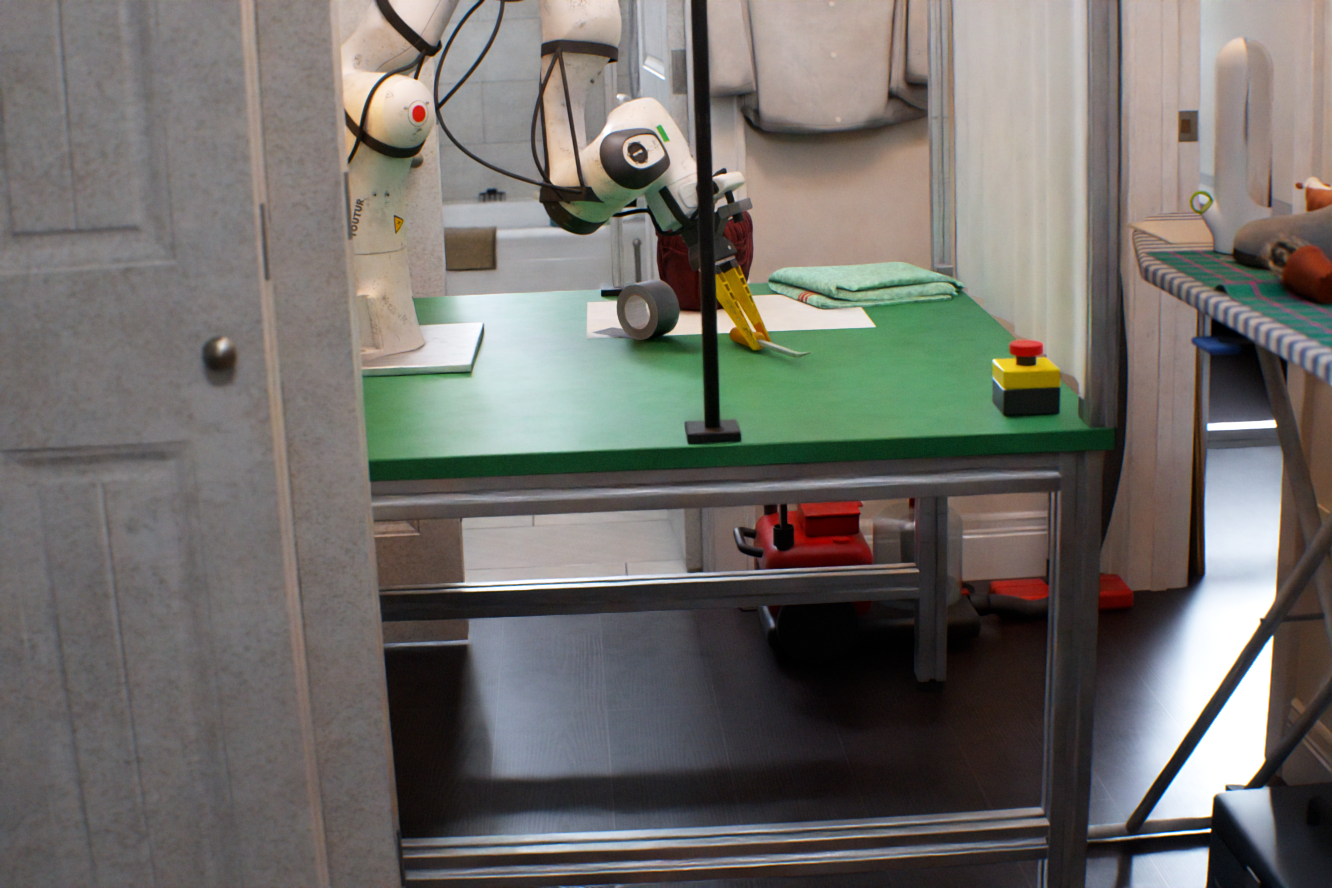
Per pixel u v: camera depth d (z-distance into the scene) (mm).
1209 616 3550
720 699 3267
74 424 1678
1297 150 2654
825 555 3373
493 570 4015
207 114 1617
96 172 1628
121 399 1675
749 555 3438
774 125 3531
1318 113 2579
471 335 2709
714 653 3486
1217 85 2141
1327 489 2647
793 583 3197
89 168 1627
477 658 3505
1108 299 2069
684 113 3705
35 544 1712
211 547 1715
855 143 3609
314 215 1886
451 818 2838
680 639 3565
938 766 2952
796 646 3389
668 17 3655
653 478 2118
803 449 2103
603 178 2487
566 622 3681
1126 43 3466
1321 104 2576
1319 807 2261
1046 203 2450
